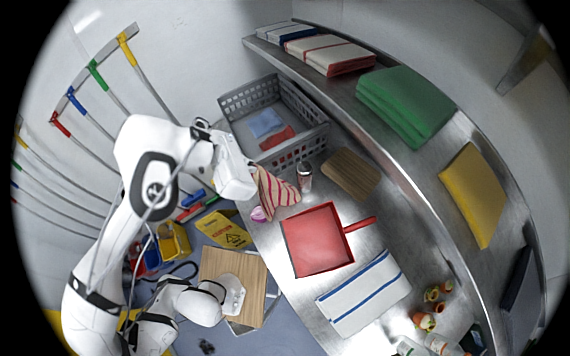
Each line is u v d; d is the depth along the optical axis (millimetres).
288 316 1155
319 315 487
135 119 165
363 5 325
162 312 250
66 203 382
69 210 421
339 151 783
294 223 645
